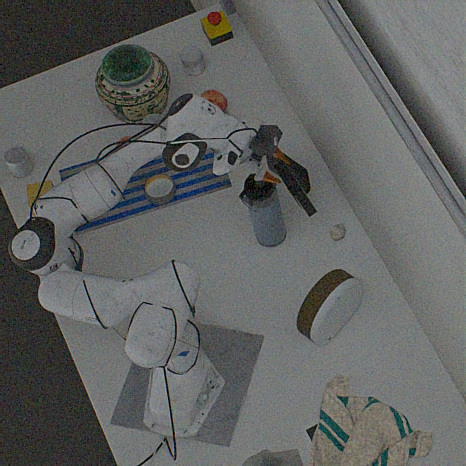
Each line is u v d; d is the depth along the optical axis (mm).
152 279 3114
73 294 3119
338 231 3605
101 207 3191
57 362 4322
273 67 3884
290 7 3332
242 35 4013
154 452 3297
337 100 3279
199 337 3244
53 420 4215
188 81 3924
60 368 4311
